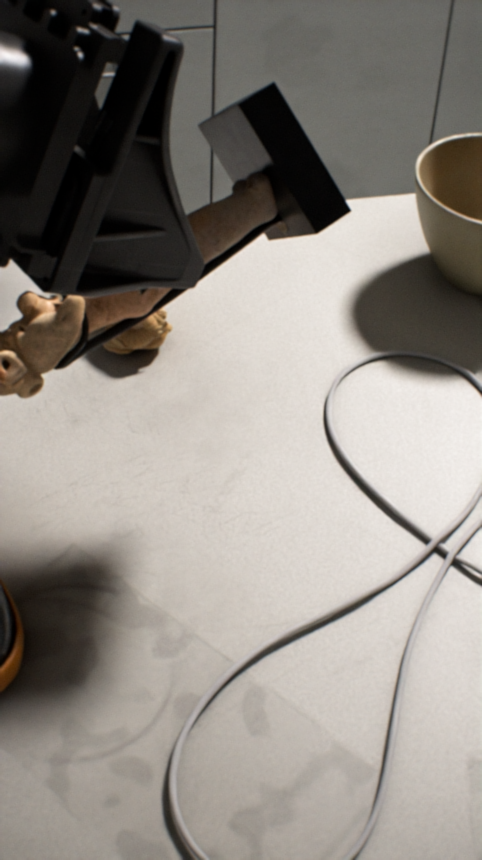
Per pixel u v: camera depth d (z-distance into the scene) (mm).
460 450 609
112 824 453
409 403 631
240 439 606
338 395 633
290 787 469
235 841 451
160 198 435
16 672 484
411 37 1871
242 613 529
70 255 400
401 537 566
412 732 490
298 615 530
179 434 606
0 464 584
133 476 584
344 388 637
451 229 648
